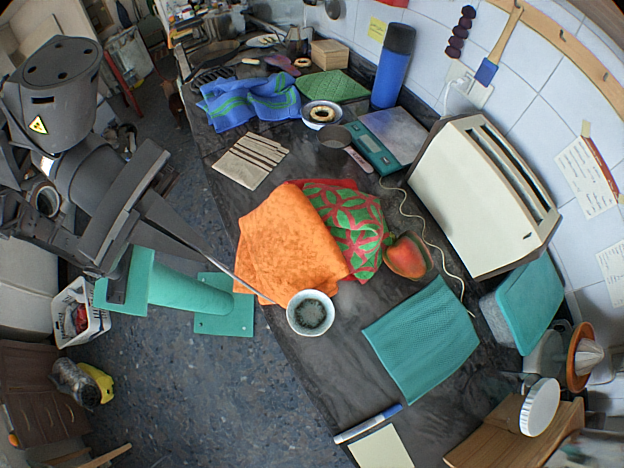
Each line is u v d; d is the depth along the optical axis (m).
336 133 0.500
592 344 0.177
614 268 0.169
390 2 0.313
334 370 0.354
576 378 0.190
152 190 0.135
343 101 0.585
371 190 0.475
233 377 1.115
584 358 0.178
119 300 0.443
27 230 0.170
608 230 0.175
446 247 0.431
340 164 0.498
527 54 0.186
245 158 0.499
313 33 0.661
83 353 1.070
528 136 0.294
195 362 1.134
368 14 0.444
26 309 0.711
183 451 0.909
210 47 0.743
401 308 0.387
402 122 0.522
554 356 0.276
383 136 0.499
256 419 1.031
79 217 1.481
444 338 0.366
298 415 1.046
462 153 0.306
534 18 0.111
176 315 1.227
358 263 0.369
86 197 0.111
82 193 0.108
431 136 0.340
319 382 0.347
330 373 0.353
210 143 0.528
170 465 0.850
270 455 0.947
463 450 0.259
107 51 1.037
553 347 0.290
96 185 0.112
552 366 0.275
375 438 0.306
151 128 1.831
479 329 0.370
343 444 0.304
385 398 0.334
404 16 0.361
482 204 0.306
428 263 0.361
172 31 1.033
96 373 0.933
